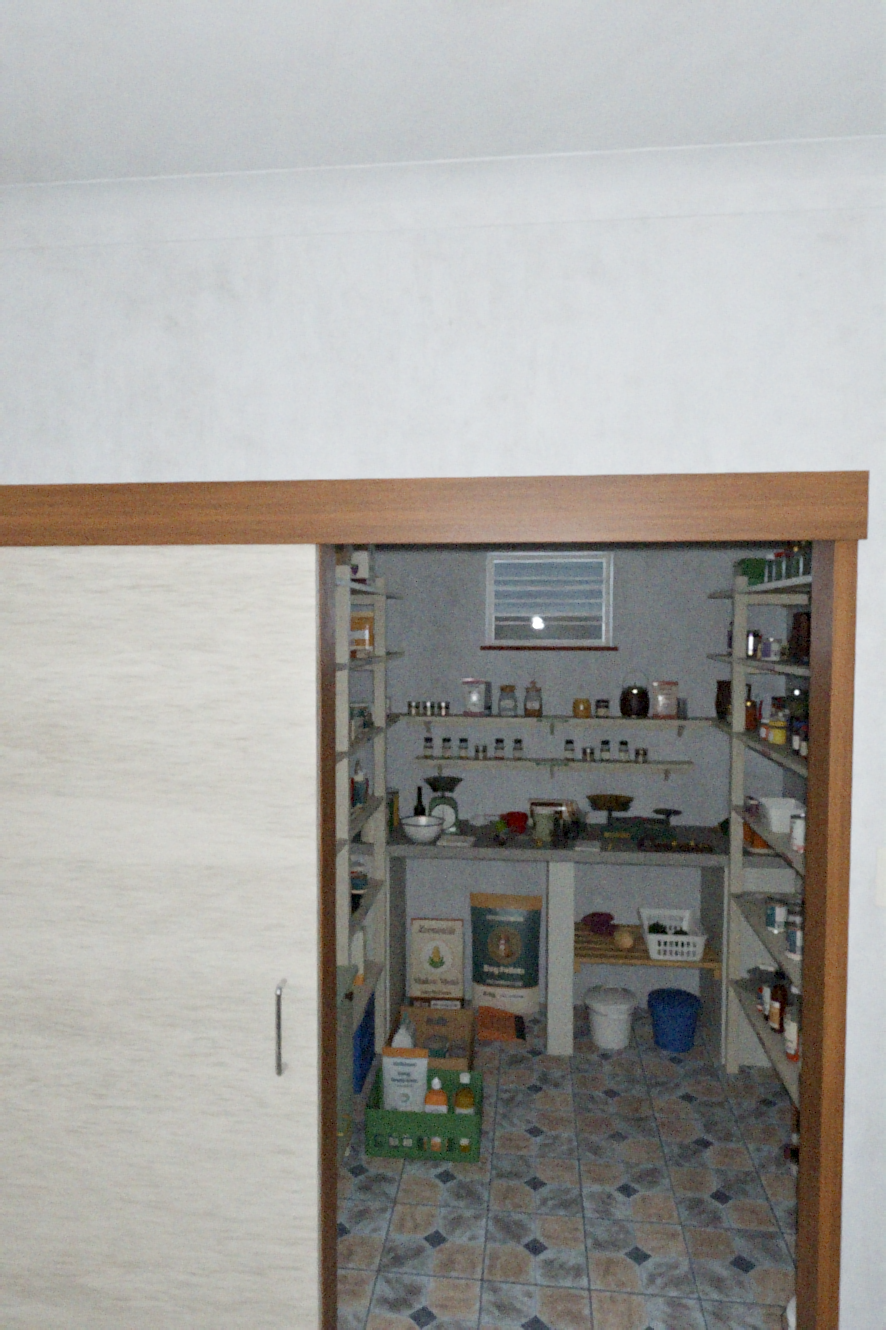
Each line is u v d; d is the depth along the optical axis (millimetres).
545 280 1751
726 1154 3050
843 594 1710
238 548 1795
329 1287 1955
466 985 4318
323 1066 1882
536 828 3860
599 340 1744
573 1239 2624
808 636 2963
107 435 1867
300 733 1798
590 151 1643
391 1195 2825
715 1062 3695
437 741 4279
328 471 1817
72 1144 1896
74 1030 1884
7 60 1383
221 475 1843
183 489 1786
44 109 1512
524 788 4242
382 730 3661
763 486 1658
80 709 1849
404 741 4297
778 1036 3078
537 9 1266
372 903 3460
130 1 1252
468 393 1778
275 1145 1844
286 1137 1841
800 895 3405
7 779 1875
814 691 1824
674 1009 3738
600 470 1755
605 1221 2704
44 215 1836
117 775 1847
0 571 1855
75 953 1875
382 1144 3043
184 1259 1879
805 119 1538
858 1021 1747
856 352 1691
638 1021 4077
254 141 1612
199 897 1838
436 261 1773
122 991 1867
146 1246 1888
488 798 4264
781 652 3227
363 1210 2752
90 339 1862
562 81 1433
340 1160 2818
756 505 1661
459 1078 3288
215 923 1837
